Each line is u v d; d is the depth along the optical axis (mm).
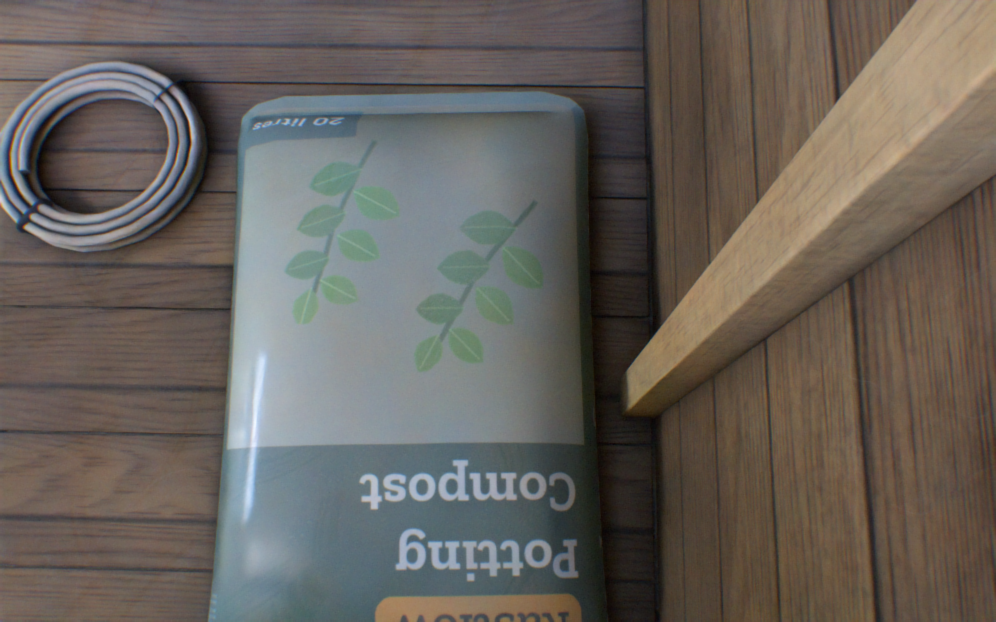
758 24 483
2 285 842
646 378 649
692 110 659
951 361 265
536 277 739
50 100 856
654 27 848
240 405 731
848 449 344
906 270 296
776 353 439
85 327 830
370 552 690
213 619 719
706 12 617
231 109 882
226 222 853
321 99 843
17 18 912
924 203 262
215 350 823
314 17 906
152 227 844
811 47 396
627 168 859
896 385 302
